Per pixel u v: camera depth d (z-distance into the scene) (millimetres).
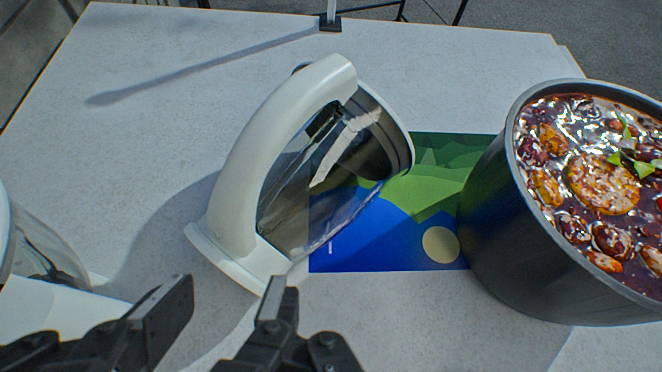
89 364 77
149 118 621
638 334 498
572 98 450
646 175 362
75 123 597
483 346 466
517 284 403
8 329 202
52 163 548
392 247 534
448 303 494
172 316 125
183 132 612
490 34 904
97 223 502
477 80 788
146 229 505
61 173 540
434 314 483
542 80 817
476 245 452
